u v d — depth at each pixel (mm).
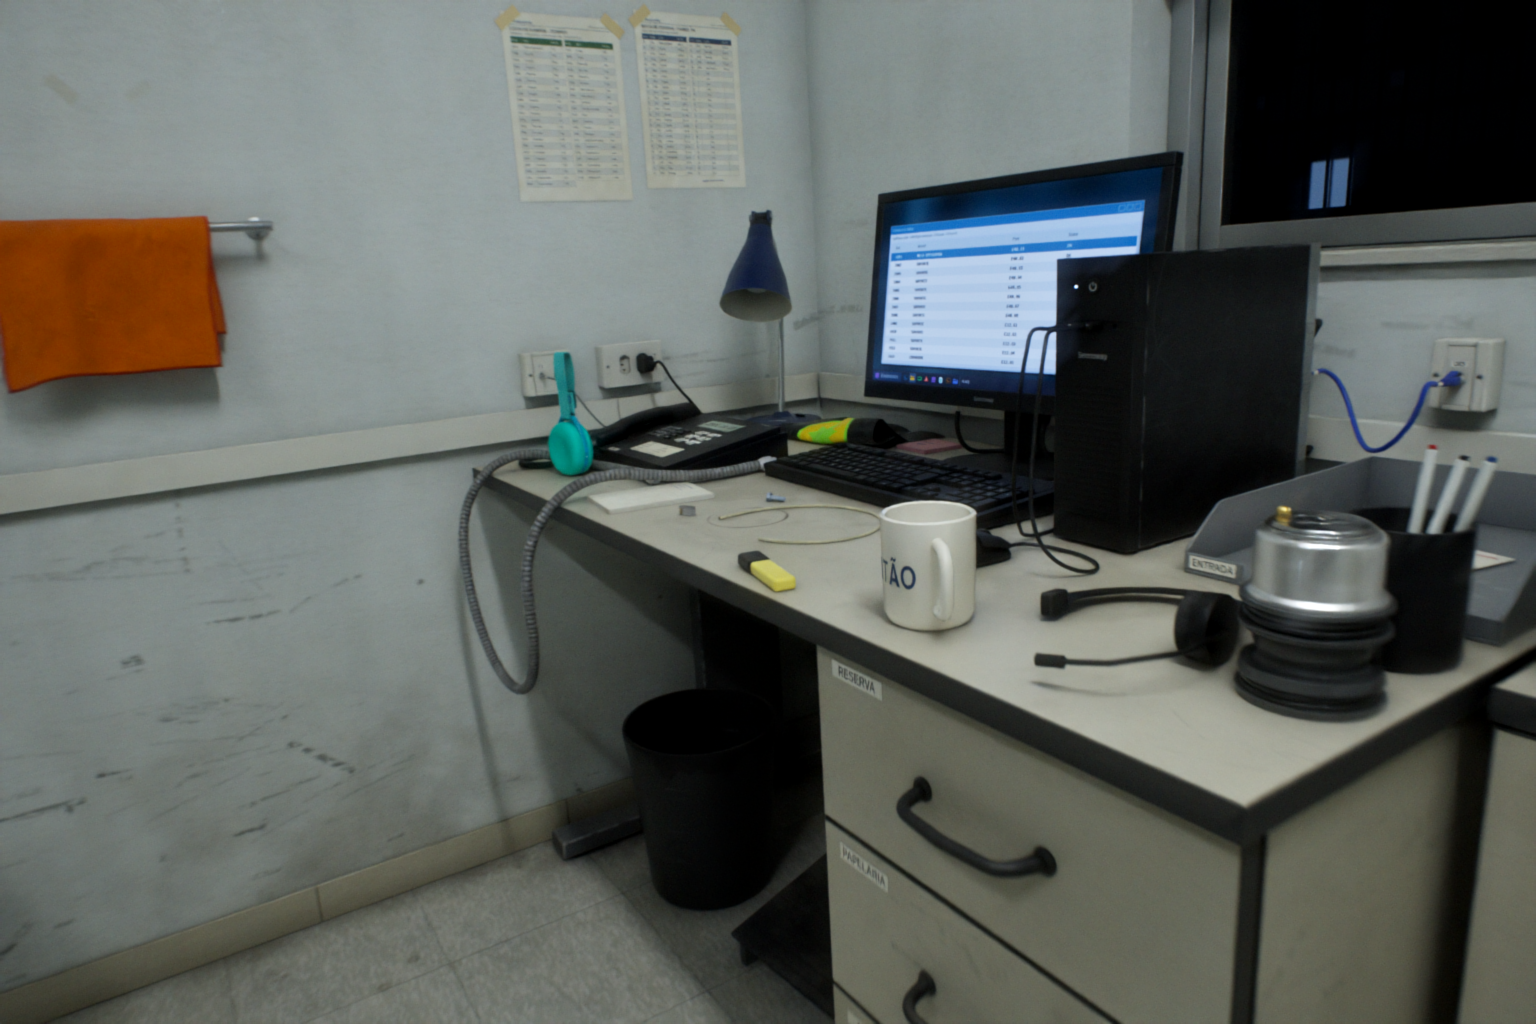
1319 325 1154
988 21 1534
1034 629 807
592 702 1914
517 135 1655
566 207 1721
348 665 1655
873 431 1675
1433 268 1080
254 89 1443
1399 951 703
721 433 1575
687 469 1470
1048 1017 729
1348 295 1160
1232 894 576
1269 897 587
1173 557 972
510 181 1662
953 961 816
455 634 1745
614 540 1214
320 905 1690
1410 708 635
